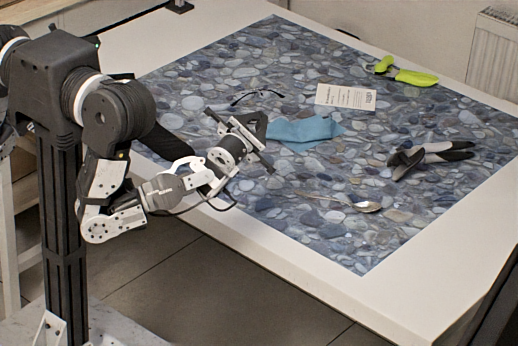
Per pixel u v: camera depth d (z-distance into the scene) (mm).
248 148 2077
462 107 2772
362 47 3011
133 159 2493
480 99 2812
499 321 1820
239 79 2824
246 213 2348
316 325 3235
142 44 2951
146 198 1976
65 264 2155
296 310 3285
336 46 3006
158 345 2442
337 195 2422
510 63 3278
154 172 2455
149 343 2446
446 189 2466
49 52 1915
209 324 3212
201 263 3442
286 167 2501
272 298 3324
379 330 2144
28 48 1923
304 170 2496
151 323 3201
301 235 2294
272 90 2735
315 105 2738
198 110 2685
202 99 2730
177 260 3447
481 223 2368
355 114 2713
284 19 3124
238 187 2425
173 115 2659
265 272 3424
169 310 3252
